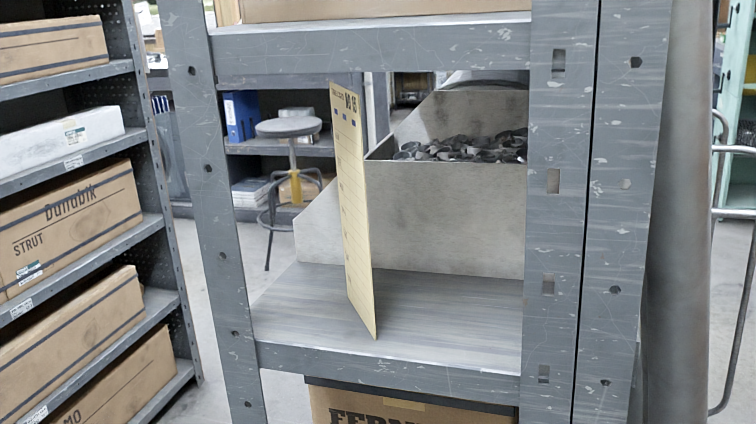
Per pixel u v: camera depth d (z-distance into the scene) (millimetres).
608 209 384
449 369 469
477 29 372
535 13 355
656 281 495
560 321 422
